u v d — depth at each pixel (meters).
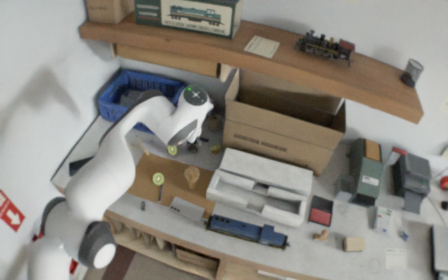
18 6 0.746
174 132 0.764
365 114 1.355
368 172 1.231
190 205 1.223
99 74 1.451
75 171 1.263
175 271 1.861
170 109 0.779
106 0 1.049
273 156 1.371
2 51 0.754
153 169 1.338
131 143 1.431
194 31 1.091
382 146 1.459
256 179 1.277
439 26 0.873
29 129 1.025
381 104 0.952
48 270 0.482
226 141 1.398
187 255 1.626
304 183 1.265
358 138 1.401
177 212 1.195
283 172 1.298
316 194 1.312
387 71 1.063
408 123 1.286
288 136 1.248
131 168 0.636
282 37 1.129
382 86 0.976
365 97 0.959
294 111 1.448
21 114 0.954
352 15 1.024
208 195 1.224
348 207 1.270
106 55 1.456
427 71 1.046
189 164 1.375
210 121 1.480
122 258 1.877
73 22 1.094
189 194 1.267
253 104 1.502
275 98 1.428
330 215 1.223
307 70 0.978
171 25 1.097
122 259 1.871
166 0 1.015
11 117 0.899
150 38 1.071
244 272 1.716
